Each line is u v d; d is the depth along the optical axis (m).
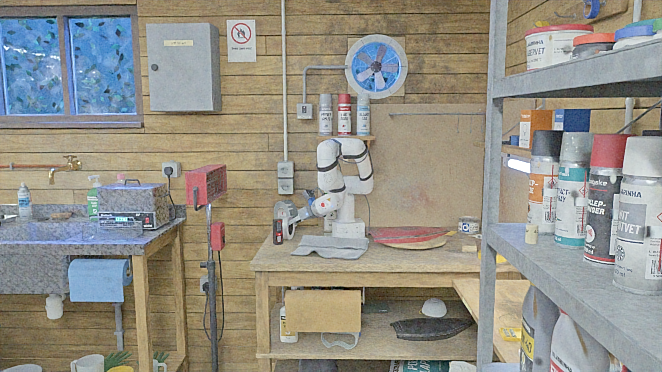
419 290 2.554
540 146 0.929
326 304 1.924
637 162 0.615
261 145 2.473
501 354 1.261
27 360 2.511
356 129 2.438
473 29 2.361
